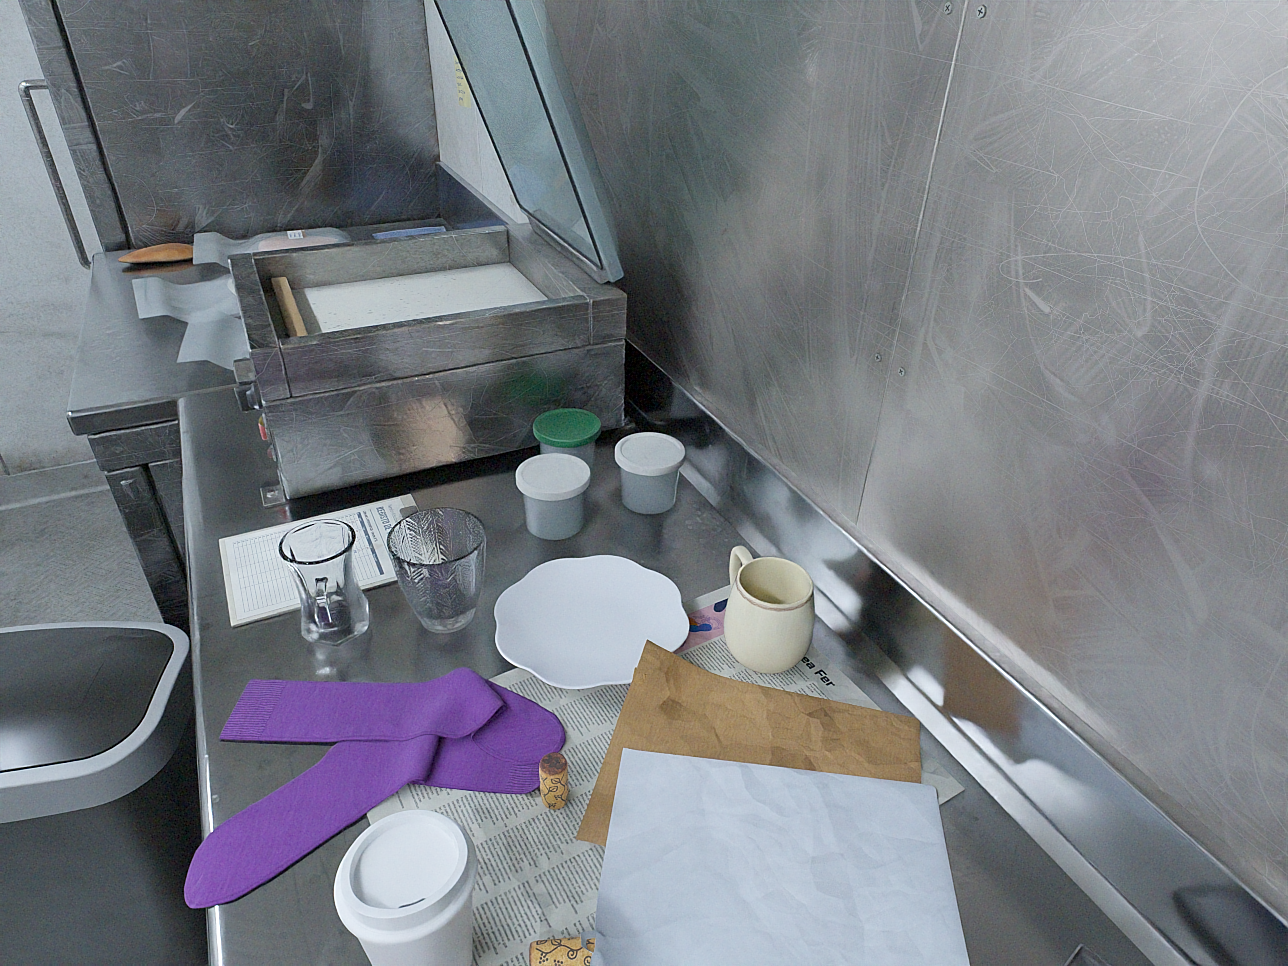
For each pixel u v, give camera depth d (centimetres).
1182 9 43.3
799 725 71.1
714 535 93.8
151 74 158.6
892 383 69.8
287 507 96.0
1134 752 56.4
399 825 50.5
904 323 66.9
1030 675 63.3
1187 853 52.6
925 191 61.8
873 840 62.0
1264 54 40.5
